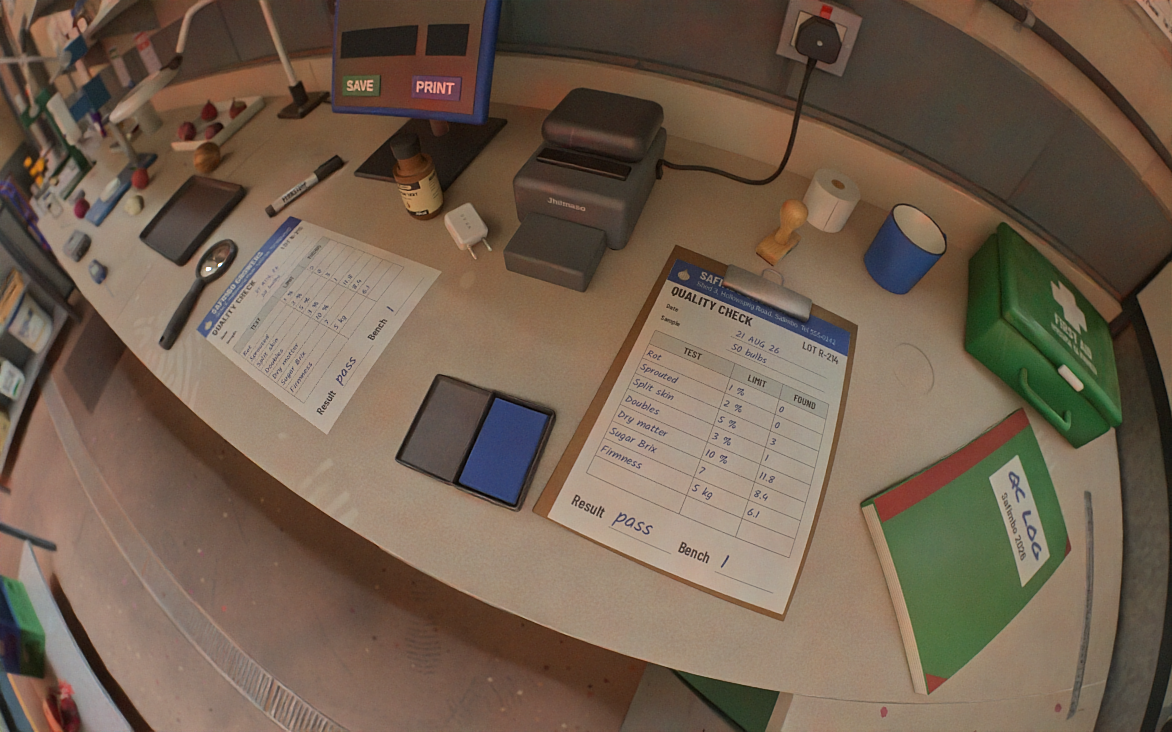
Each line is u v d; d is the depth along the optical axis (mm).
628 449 360
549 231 437
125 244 519
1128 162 226
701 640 288
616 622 296
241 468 1198
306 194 534
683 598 305
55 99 306
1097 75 180
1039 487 308
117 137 559
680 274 451
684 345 409
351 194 528
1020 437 339
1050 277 364
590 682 958
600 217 426
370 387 388
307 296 441
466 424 370
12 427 946
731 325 421
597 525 329
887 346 420
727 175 539
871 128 464
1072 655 209
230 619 938
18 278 944
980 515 302
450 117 457
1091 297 404
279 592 1013
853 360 406
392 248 475
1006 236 393
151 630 836
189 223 521
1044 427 365
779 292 431
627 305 437
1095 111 225
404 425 371
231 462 1204
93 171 752
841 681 260
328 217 506
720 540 323
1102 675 170
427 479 348
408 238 482
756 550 318
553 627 294
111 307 442
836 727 239
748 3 396
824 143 498
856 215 524
